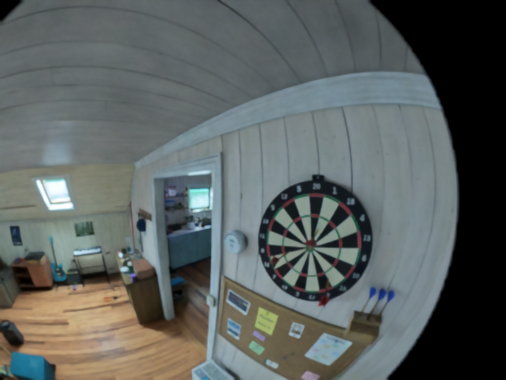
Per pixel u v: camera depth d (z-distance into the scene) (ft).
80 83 0.936
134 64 0.912
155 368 2.921
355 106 0.710
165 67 1.023
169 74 1.136
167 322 5.481
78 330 3.678
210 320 2.818
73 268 7.488
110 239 9.165
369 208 0.761
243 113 1.808
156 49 0.775
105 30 0.448
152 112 1.957
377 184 0.677
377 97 0.437
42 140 1.927
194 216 12.458
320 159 1.178
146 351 3.674
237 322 2.147
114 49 0.668
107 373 2.148
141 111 1.880
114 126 2.265
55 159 3.648
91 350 2.929
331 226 1.034
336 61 0.513
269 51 0.726
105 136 2.685
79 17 0.236
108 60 0.771
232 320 2.255
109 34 0.499
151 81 1.218
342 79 0.649
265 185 1.788
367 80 0.426
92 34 0.436
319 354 0.791
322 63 0.625
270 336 1.541
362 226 0.762
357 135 0.785
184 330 5.032
